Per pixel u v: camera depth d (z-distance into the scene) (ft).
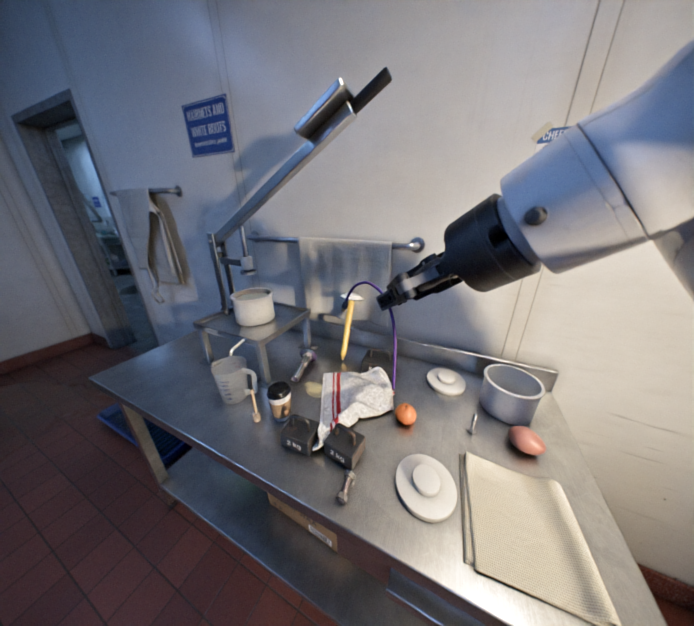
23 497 3.931
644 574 2.905
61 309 7.804
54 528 3.546
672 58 0.375
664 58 1.652
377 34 2.273
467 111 2.185
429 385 2.670
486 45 1.992
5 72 5.219
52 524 3.591
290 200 3.284
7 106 5.679
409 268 2.903
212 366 2.962
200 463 3.829
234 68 2.985
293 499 1.611
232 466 1.859
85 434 5.051
